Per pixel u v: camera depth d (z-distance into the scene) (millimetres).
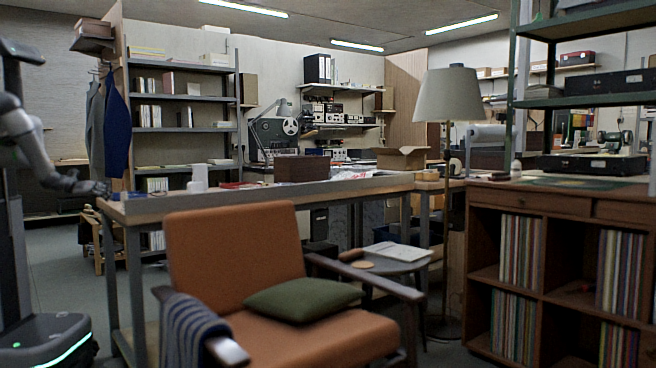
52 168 1543
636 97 1788
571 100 1991
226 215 1686
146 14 5582
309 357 1208
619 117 5407
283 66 4590
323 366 1223
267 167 3822
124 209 1580
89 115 3739
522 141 3229
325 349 1247
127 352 1859
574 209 1625
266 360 1187
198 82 4040
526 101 2161
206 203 1758
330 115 4650
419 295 1416
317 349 1242
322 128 4651
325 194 2136
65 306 2751
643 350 1470
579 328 2004
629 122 5364
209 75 4100
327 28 6399
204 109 4100
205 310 1241
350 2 5157
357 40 7227
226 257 1653
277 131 4149
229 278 1644
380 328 1382
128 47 3395
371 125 5023
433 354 2108
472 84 2104
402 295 1440
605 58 5517
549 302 1801
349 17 5813
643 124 5249
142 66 3707
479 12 5631
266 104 4506
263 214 1783
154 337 2017
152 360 1809
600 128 5628
